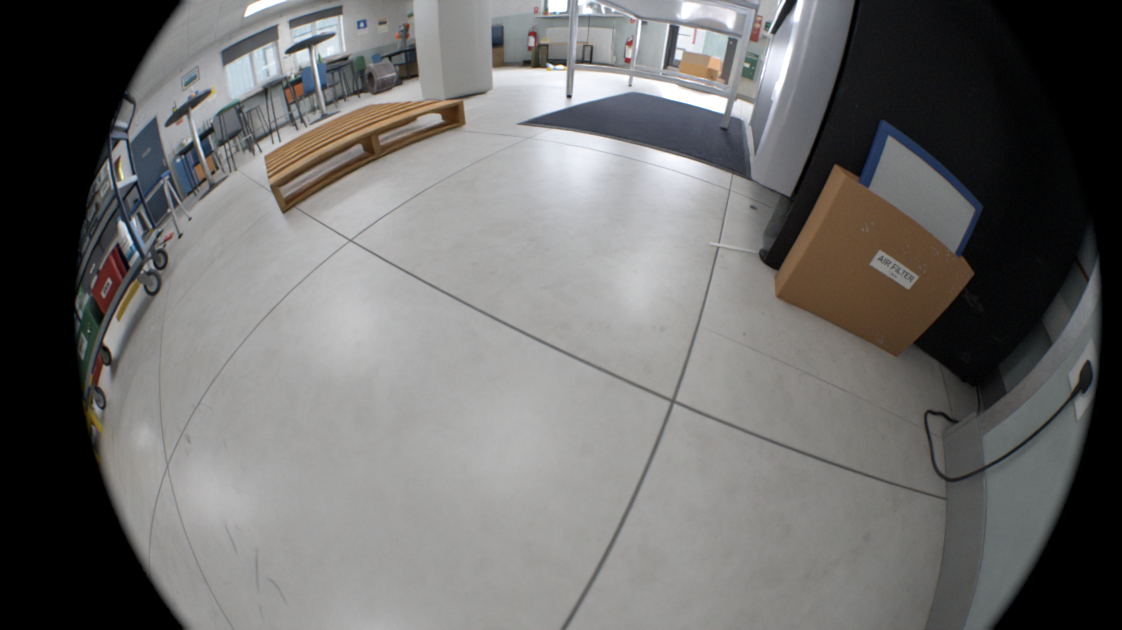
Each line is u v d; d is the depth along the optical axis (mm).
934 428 265
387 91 2930
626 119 1117
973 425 180
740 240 545
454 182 633
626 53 3397
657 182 683
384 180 659
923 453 241
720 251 510
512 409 297
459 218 526
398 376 306
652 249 493
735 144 1073
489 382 315
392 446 251
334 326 340
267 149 1595
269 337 308
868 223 281
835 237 324
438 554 190
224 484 143
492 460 259
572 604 175
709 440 285
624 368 340
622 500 244
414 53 4548
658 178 702
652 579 192
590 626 161
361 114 1031
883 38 137
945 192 200
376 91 2818
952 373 344
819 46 208
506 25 3687
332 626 100
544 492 244
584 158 756
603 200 595
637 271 453
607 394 317
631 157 791
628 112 1237
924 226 249
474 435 274
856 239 306
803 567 181
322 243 469
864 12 127
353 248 458
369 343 330
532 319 378
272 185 495
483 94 1624
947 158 176
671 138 970
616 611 171
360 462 232
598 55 3613
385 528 195
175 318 268
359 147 927
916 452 245
